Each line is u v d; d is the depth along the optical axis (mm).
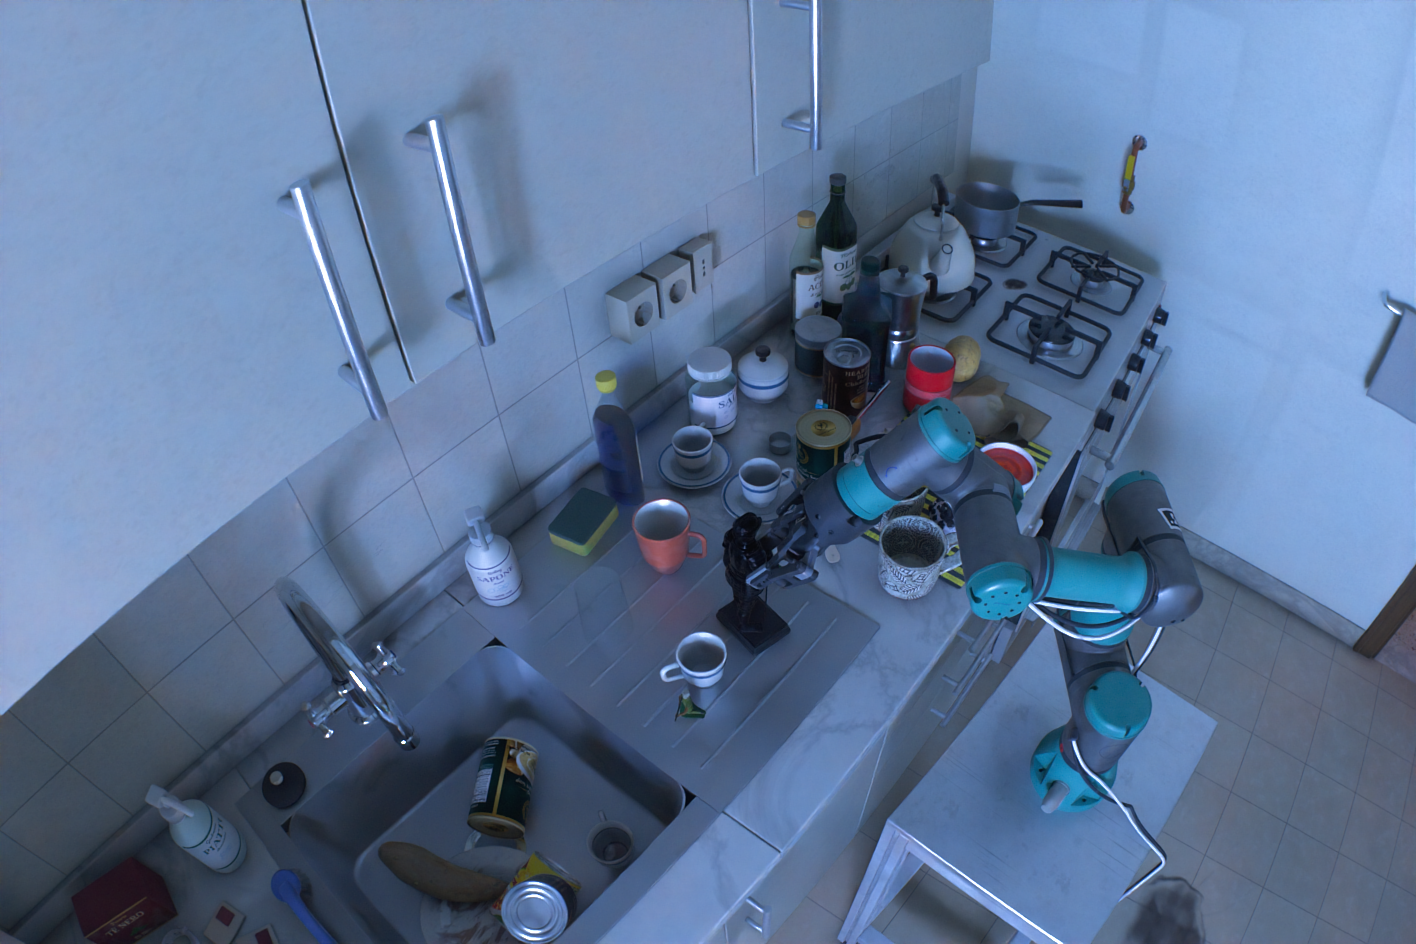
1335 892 1378
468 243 493
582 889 992
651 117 622
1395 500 1566
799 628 1067
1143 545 756
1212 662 1918
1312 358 1585
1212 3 1276
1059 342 1454
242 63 354
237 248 408
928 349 1329
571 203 602
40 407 342
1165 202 1666
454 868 961
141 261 361
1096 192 1787
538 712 1153
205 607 834
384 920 942
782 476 1249
